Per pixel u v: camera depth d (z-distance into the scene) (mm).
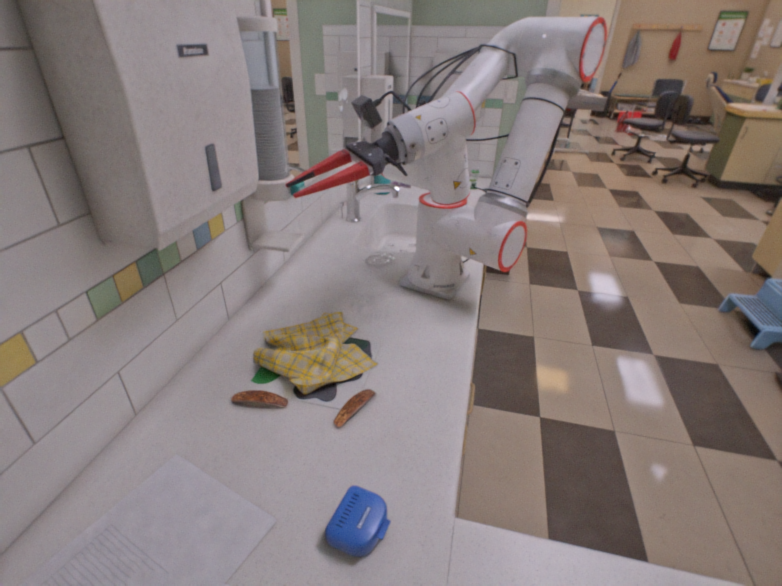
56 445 598
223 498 614
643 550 1401
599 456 1716
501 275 2994
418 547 559
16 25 473
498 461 1693
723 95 5086
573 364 2195
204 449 686
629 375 2127
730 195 4575
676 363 2208
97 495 615
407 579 526
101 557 542
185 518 588
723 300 2742
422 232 1046
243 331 957
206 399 779
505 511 1515
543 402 1966
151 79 525
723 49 7918
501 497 1561
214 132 661
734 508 1528
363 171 691
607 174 5199
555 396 2000
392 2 1943
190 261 827
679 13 7829
